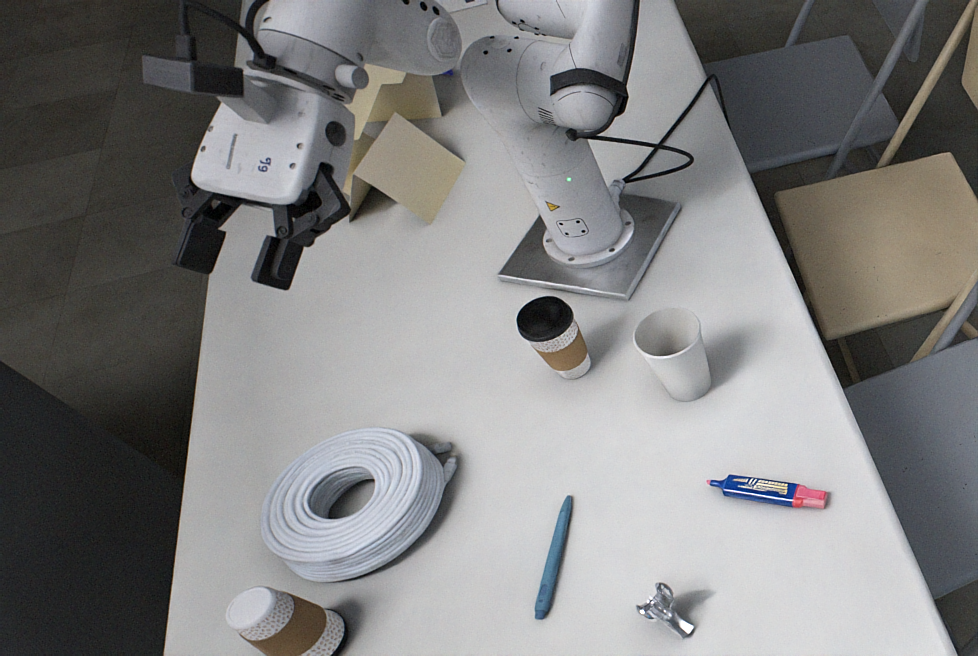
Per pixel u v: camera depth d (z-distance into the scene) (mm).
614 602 909
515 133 1019
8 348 2006
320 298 1158
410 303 1155
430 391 1069
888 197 1707
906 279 1574
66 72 2654
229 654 870
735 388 1080
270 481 989
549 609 904
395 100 1378
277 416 1043
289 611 810
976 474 1329
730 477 985
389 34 770
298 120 699
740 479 984
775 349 1119
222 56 2718
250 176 692
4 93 2585
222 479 990
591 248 1178
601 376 1088
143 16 2846
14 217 2268
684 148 1360
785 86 1923
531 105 970
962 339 2072
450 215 1259
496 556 938
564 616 899
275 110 699
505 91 964
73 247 2205
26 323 2052
